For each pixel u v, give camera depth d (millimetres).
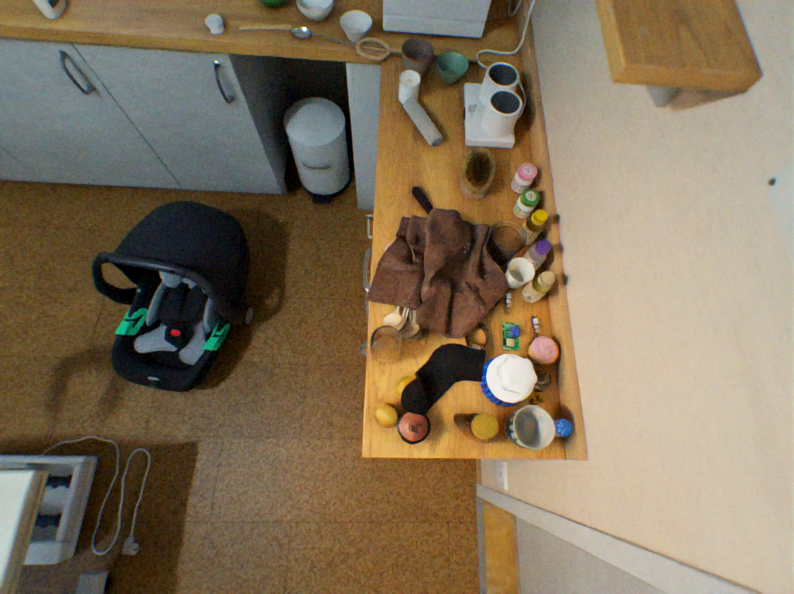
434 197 1024
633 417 650
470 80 1168
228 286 1523
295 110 1692
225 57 1222
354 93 1343
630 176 681
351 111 1416
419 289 895
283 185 1932
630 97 689
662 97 583
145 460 1561
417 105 1074
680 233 561
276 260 1883
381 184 1026
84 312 1738
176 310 1586
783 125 420
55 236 1846
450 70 1168
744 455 451
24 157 1667
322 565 1486
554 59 1017
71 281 1780
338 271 1886
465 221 980
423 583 1489
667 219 588
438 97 1138
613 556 671
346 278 1877
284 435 1628
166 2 1188
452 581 1498
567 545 1146
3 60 1242
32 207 1886
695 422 522
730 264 478
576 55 897
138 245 1333
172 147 1599
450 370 868
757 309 442
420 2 1121
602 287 756
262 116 1560
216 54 1213
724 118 494
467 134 1065
